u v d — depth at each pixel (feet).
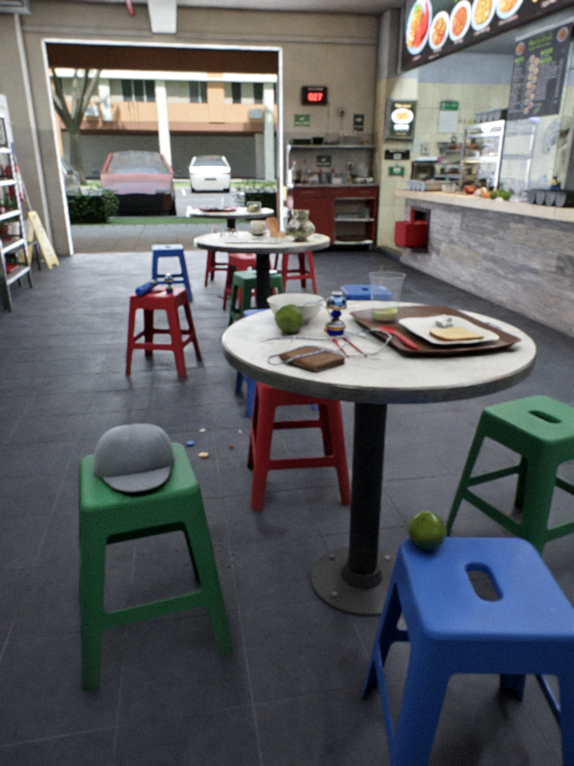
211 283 19.498
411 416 9.284
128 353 11.017
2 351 12.484
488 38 16.329
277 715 4.277
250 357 4.204
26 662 4.736
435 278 20.300
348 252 26.182
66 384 10.632
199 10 22.967
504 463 7.837
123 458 4.399
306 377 3.812
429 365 4.036
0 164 21.606
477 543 3.755
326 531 6.393
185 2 22.188
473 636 3.043
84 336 13.560
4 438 8.558
